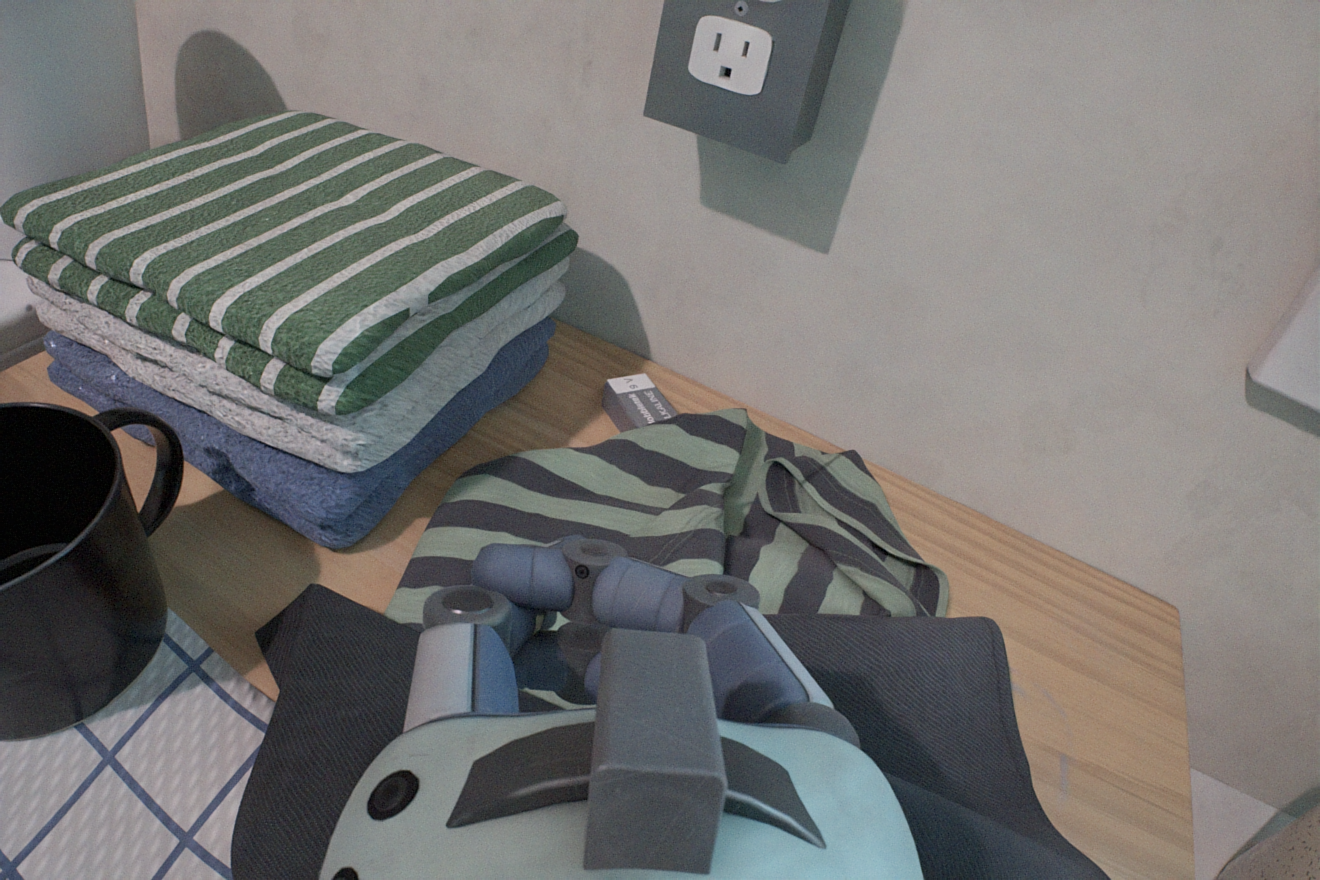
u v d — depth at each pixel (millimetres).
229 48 487
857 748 117
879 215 358
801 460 390
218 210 312
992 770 278
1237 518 347
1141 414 346
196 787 226
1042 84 295
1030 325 351
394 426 305
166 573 285
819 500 377
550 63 392
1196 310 311
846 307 392
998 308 355
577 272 457
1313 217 270
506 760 97
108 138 402
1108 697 328
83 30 358
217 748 237
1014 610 360
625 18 361
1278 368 292
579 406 417
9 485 250
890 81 323
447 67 420
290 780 205
